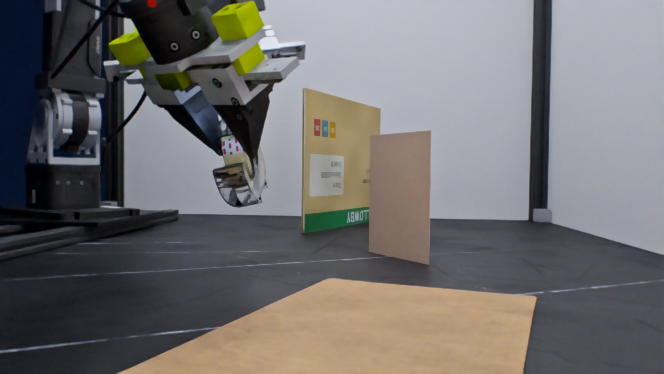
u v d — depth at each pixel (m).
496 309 0.392
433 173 1.187
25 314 0.368
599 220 0.873
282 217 1.175
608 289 0.472
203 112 0.490
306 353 0.292
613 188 0.823
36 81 0.821
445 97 1.180
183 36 0.417
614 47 0.827
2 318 0.358
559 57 1.079
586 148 0.932
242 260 0.602
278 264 0.579
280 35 1.204
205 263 0.580
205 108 0.491
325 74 1.199
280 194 1.215
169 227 0.941
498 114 1.173
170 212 1.045
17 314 0.368
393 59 1.187
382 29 1.187
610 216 0.832
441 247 0.728
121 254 0.635
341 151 0.981
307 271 0.540
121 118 1.226
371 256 0.642
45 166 0.809
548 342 0.321
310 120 0.882
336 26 1.194
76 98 0.826
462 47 1.174
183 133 1.228
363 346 0.305
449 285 0.481
